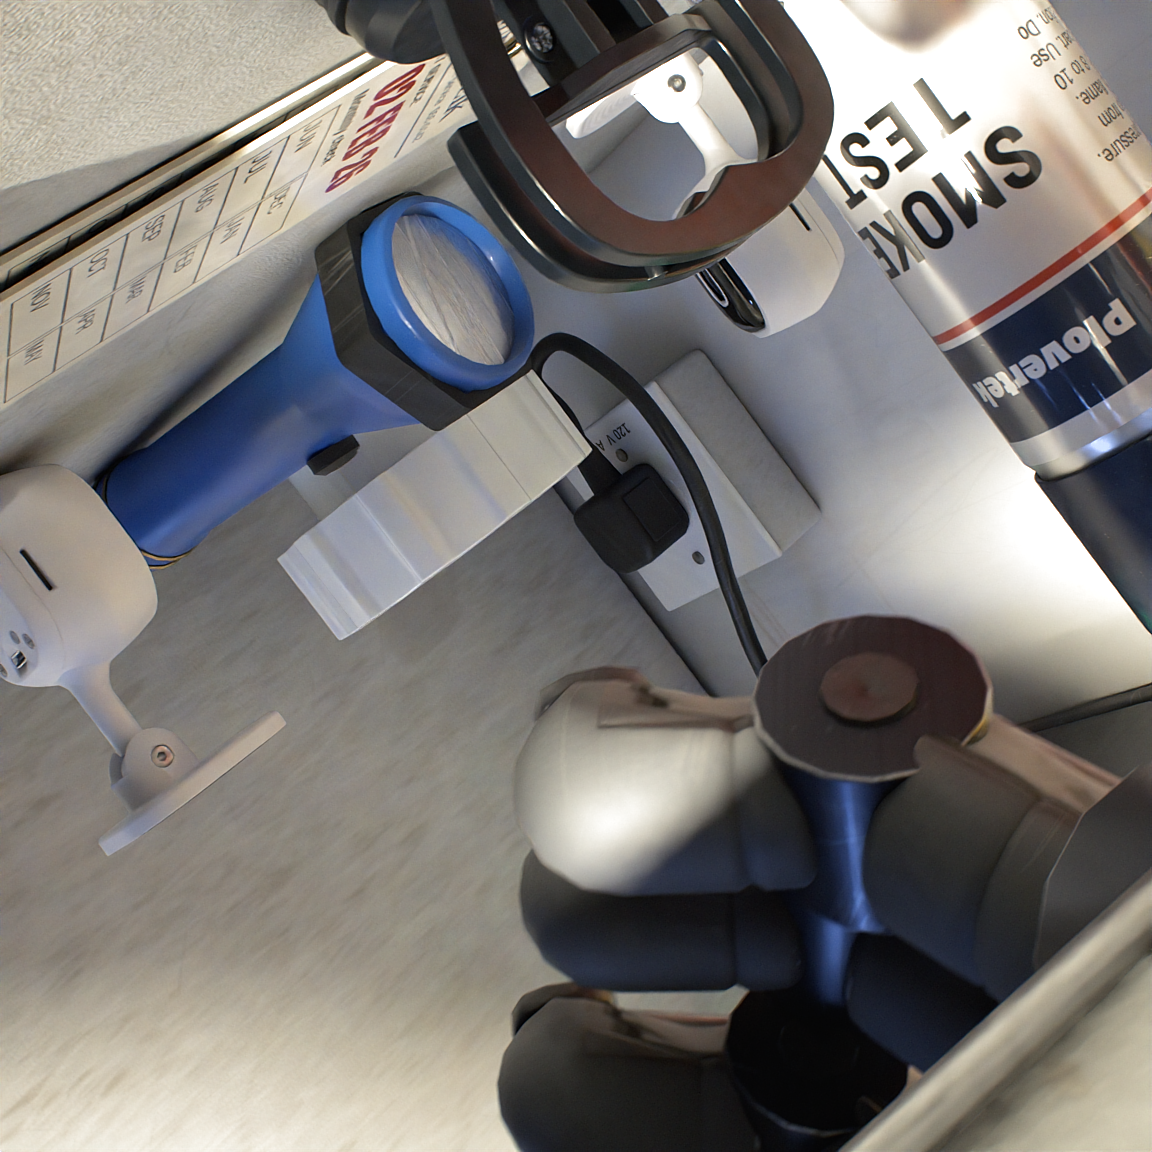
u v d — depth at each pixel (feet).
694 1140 0.398
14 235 0.814
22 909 1.973
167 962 2.034
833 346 1.989
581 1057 0.402
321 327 1.331
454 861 2.252
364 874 2.186
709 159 1.598
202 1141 1.992
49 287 0.877
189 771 1.297
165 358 1.336
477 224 1.388
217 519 1.565
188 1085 2.003
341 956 2.139
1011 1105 0.192
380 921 2.178
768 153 0.835
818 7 1.178
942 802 0.304
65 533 1.255
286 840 2.150
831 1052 0.400
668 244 0.738
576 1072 0.400
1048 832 0.292
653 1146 0.398
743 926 0.375
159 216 0.897
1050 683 2.054
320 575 1.774
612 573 2.511
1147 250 1.180
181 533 1.578
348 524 1.737
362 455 1.771
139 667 2.125
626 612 2.502
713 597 2.420
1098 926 0.198
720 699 0.351
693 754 0.328
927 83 1.171
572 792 0.333
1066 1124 0.186
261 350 1.617
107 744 2.077
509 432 1.764
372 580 1.751
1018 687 2.096
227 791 2.132
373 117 1.018
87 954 1.993
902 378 1.944
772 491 2.121
